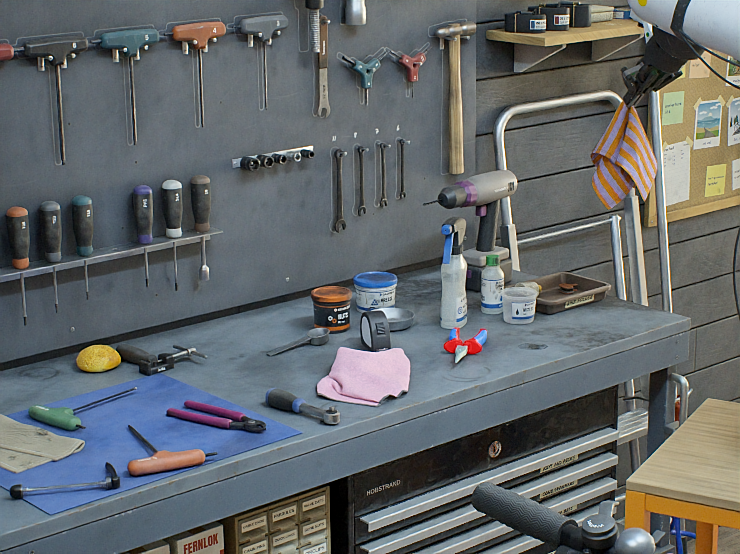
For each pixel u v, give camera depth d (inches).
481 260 122.91
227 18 112.04
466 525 108.83
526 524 63.70
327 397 100.36
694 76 147.95
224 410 97.13
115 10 106.03
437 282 126.27
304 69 117.43
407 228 127.48
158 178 110.95
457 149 127.71
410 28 123.41
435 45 125.48
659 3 96.64
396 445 99.20
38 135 104.15
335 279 123.56
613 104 141.25
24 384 103.92
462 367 106.19
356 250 124.38
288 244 119.78
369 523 101.36
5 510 84.53
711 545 108.69
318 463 95.19
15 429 94.98
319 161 120.13
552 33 127.38
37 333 107.10
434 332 113.68
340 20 118.72
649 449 120.38
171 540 93.48
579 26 130.86
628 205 142.75
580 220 142.20
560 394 108.57
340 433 95.77
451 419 101.99
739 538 163.84
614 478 118.51
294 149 118.27
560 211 140.19
